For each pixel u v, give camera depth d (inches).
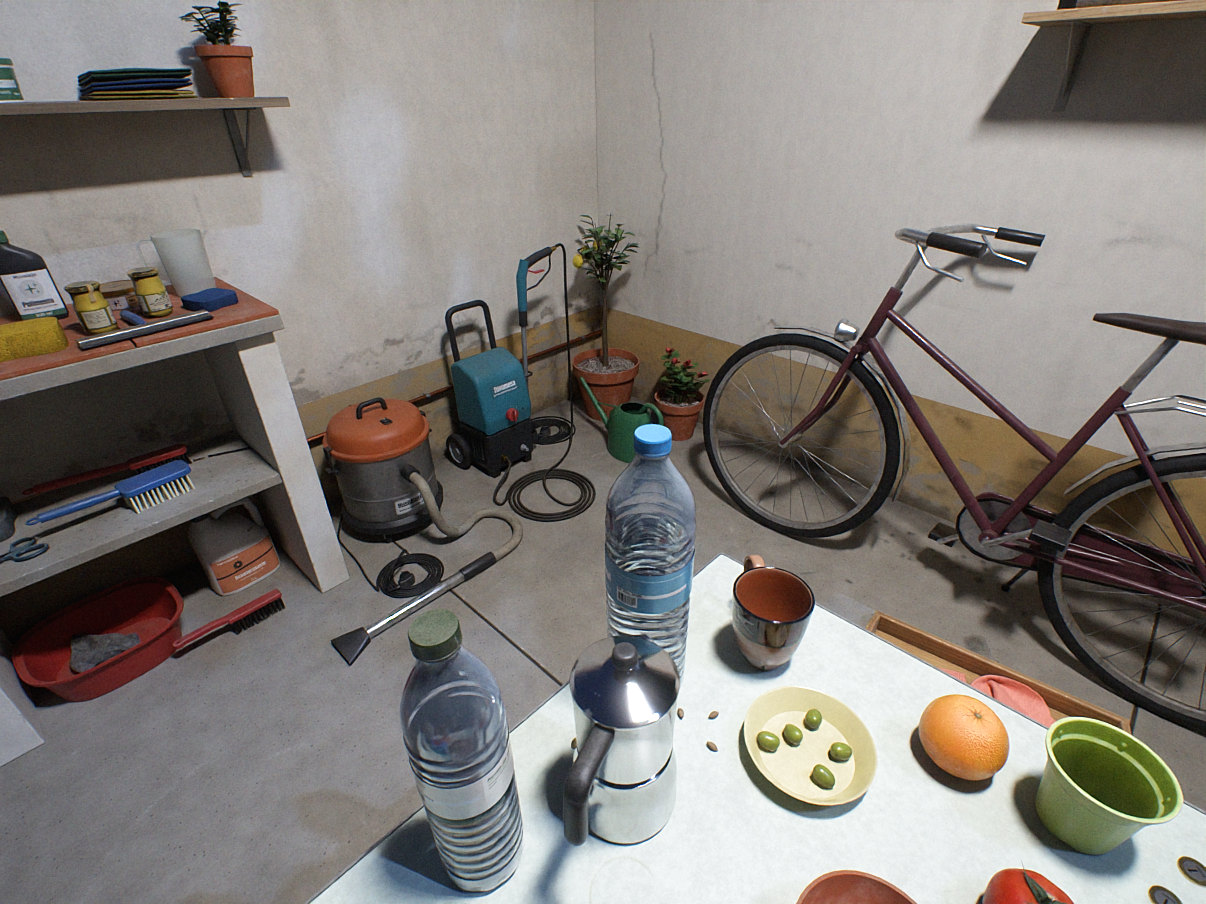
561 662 64.21
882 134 71.44
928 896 19.97
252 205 68.57
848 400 87.41
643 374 114.51
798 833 21.70
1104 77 56.84
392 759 55.18
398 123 77.02
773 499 88.81
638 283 106.74
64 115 55.37
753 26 76.85
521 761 24.17
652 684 19.12
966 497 64.07
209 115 62.96
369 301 82.44
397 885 20.47
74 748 56.56
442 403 97.08
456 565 77.50
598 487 92.11
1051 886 18.55
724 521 84.51
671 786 21.27
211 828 50.23
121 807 51.82
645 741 18.78
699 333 101.60
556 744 24.77
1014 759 23.95
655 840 21.57
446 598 72.51
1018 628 67.30
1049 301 66.41
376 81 73.43
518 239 96.71
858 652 28.55
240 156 65.91
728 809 22.46
